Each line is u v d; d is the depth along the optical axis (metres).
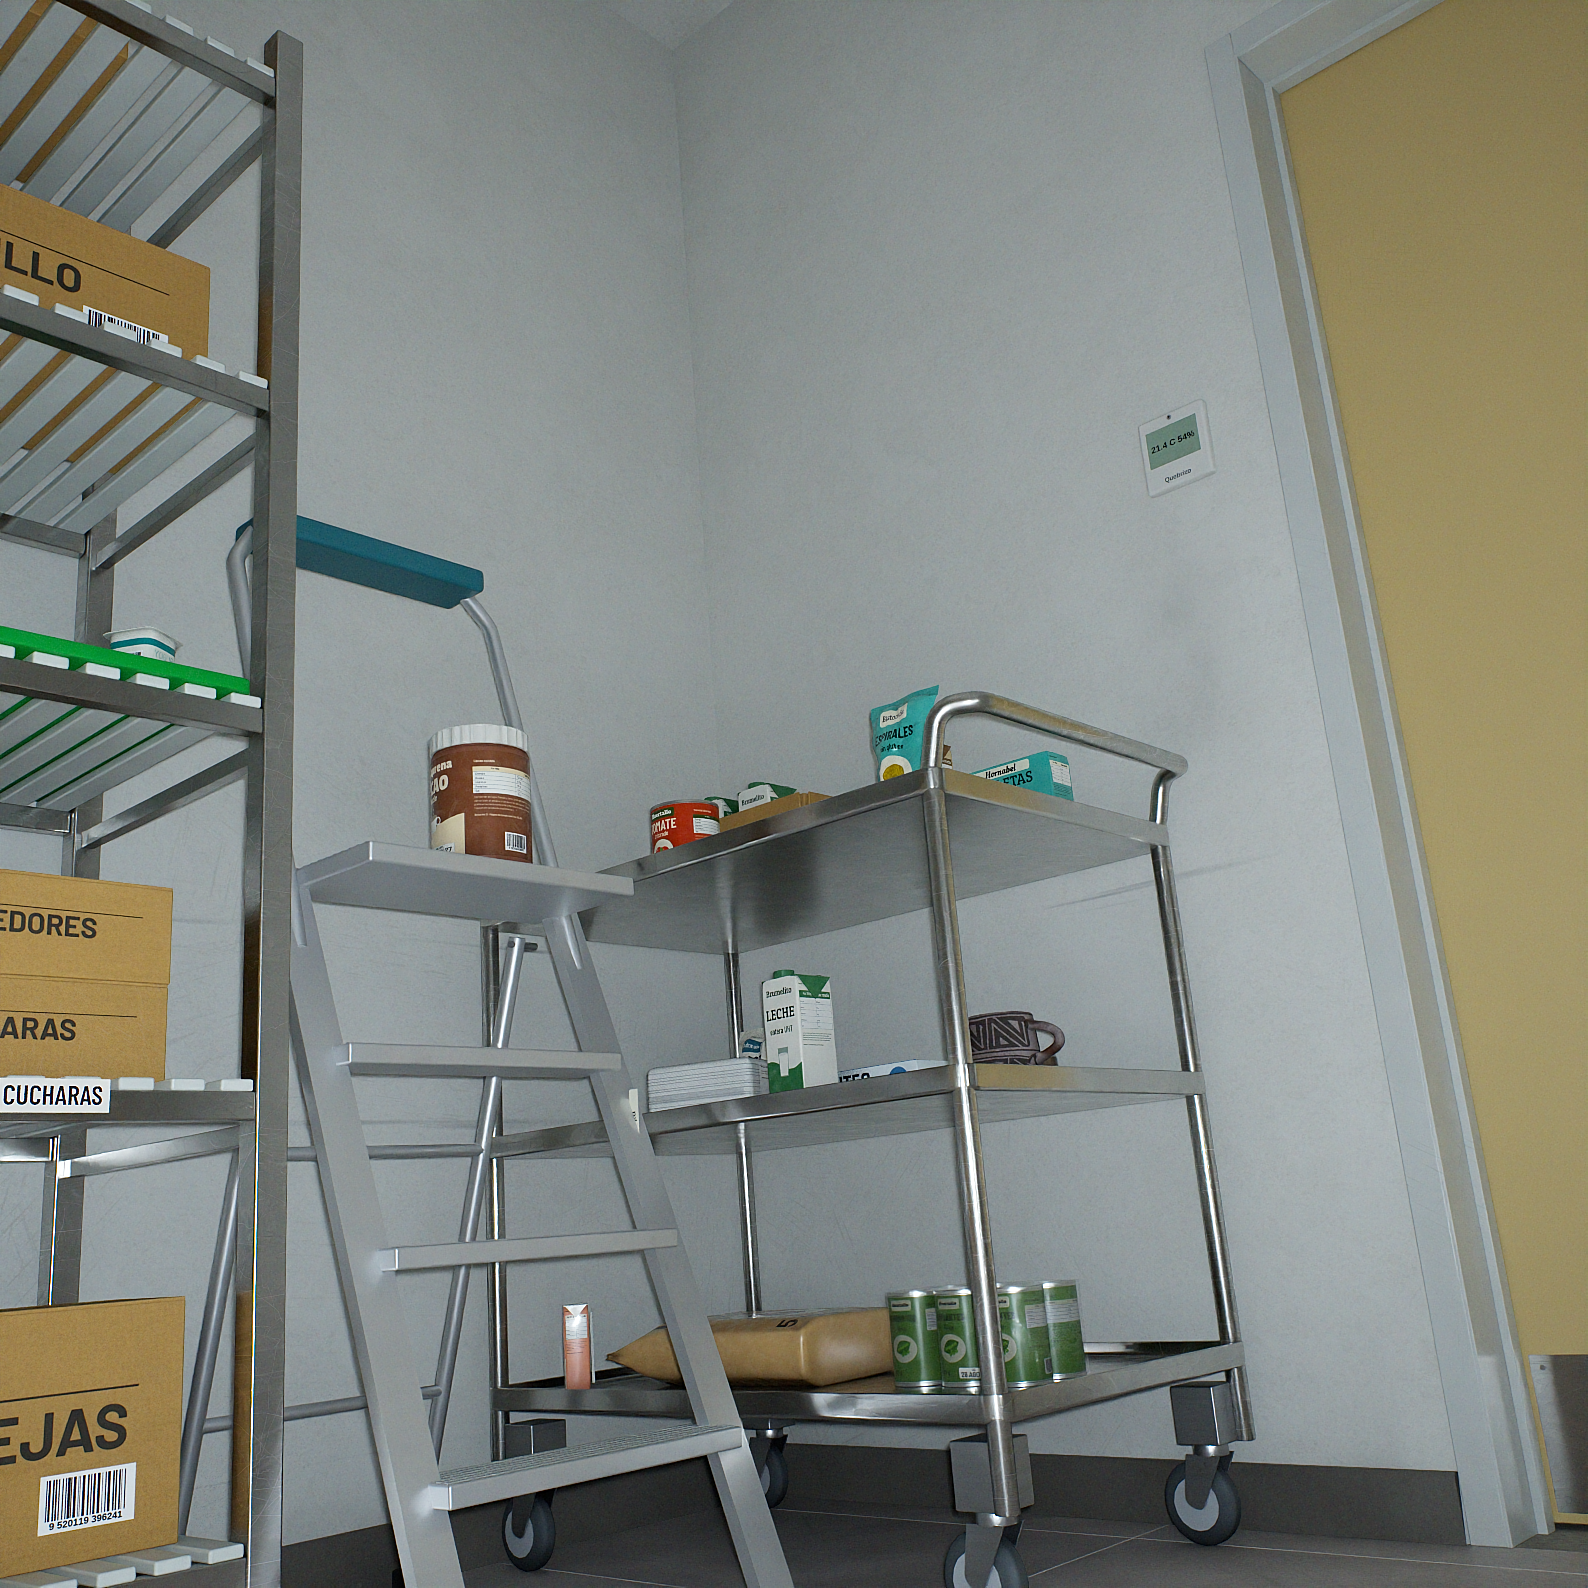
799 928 2.531
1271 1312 2.042
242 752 1.679
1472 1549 1.810
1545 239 2.121
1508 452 2.112
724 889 2.203
